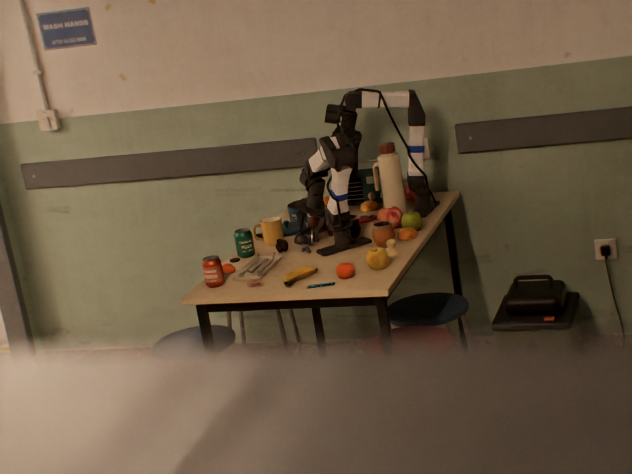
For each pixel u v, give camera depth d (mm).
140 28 4892
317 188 4166
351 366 233
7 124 5236
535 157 4537
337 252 4056
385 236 3994
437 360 229
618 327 4645
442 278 4813
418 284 4855
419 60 4562
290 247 4218
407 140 4677
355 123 4334
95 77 5028
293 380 230
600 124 4403
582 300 4656
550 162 4525
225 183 4990
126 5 4880
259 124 4857
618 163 4447
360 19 4586
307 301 3735
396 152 4707
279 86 4777
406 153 4695
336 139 3978
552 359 221
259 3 4695
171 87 4931
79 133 5137
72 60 5037
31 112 5179
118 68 4981
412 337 3936
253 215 4996
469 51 4491
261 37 4737
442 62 4536
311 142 4787
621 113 4368
